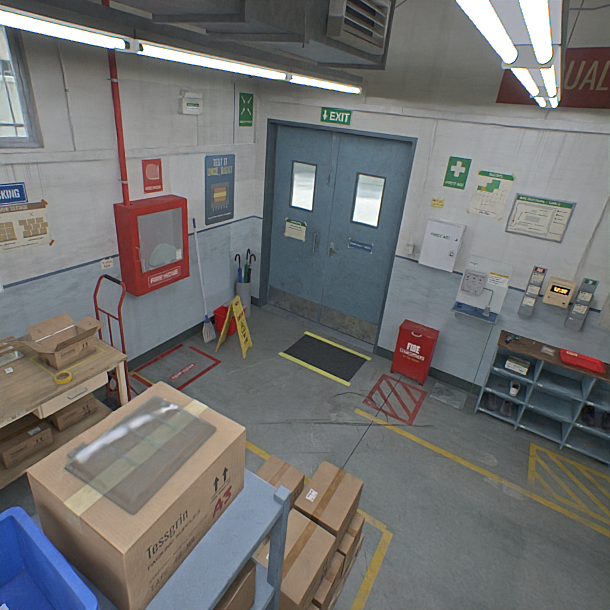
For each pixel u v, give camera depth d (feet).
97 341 9.874
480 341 13.140
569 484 10.705
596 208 10.420
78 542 2.539
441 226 12.227
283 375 13.819
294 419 11.942
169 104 11.596
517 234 11.575
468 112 11.293
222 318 15.472
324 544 6.625
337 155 14.346
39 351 8.291
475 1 1.731
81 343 9.087
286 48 6.338
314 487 7.604
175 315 14.348
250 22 4.485
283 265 17.273
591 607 8.057
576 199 10.582
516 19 2.479
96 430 2.973
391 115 12.445
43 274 9.856
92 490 2.531
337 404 12.725
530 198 11.113
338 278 15.956
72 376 8.618
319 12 5.243
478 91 11.012
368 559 8.397
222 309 16.205
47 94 8.842
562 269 11.242
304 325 17.055
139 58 10.422
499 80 10.685
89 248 10.715
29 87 8.634
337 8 5.335
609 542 9.341
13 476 8.628
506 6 2.225
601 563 8.874
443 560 8.533
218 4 3.822
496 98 10.840
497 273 12.158
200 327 15.777
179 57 6.226
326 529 7.000
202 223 14.197
